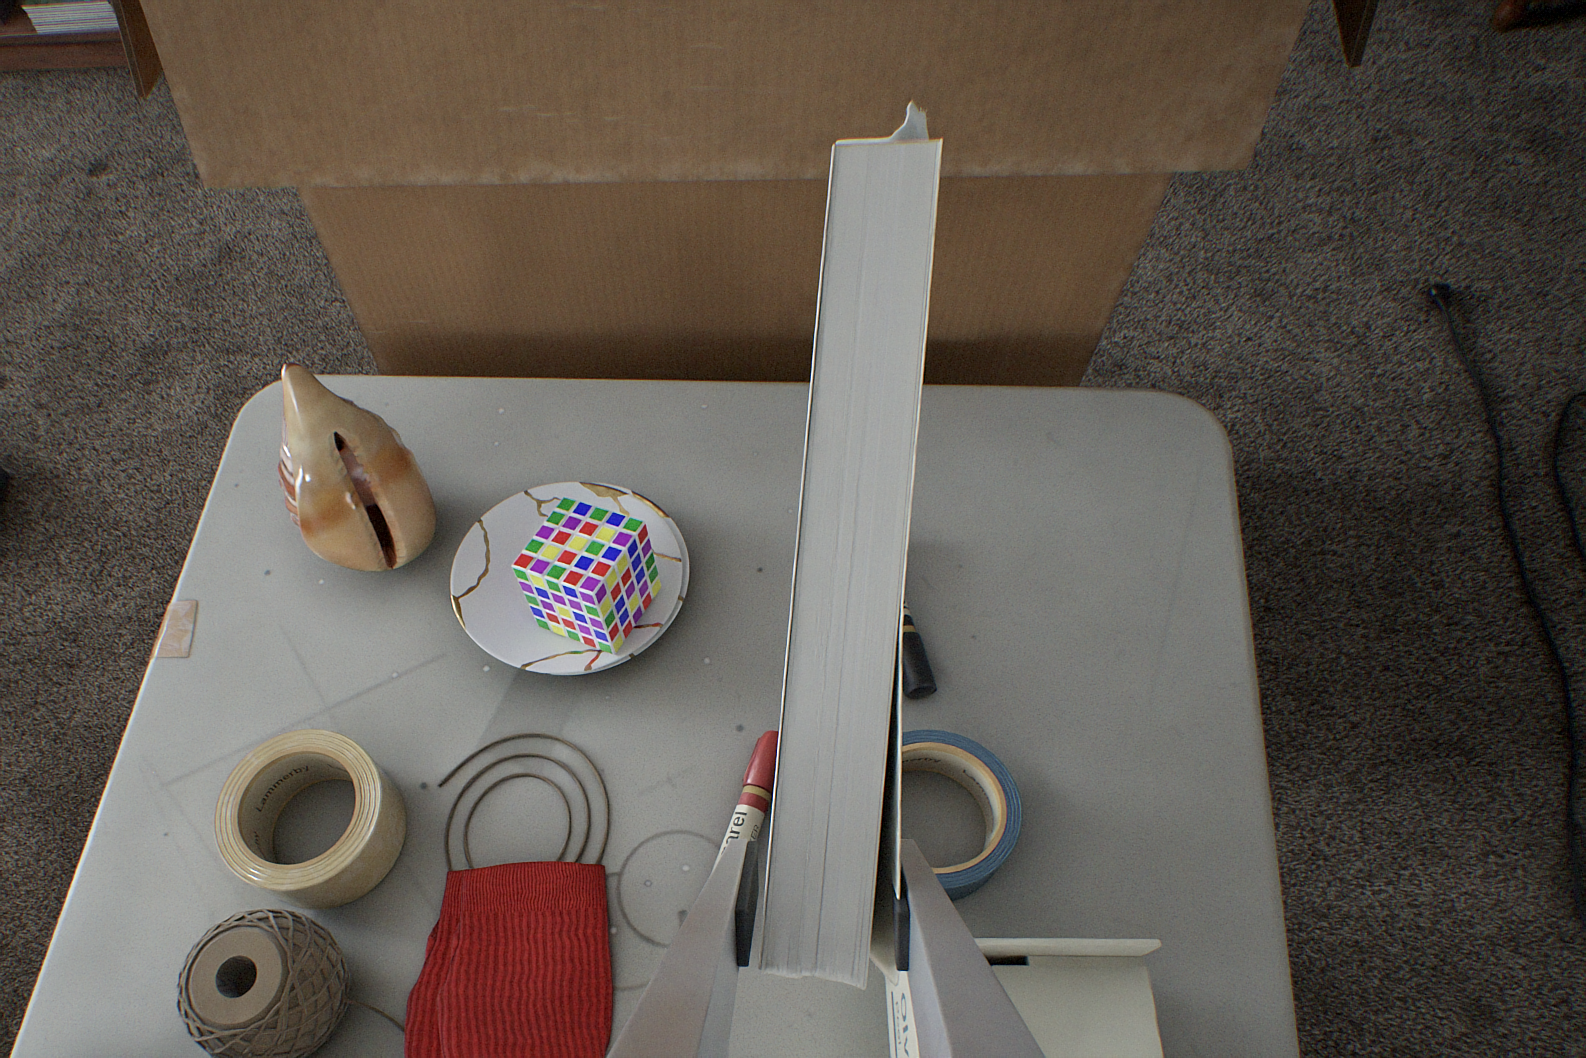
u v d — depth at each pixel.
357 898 0.607
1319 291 1.611
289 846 0.628
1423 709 1.332
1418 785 1.294
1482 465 1.458
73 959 0.616
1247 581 1.428
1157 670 0.604
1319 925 1.237
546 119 0.541
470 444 0.736
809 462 0.166
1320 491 1.470
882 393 0.164
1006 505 0.661
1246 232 1.677
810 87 0.509
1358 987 1.210
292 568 0.712
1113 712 0.597
